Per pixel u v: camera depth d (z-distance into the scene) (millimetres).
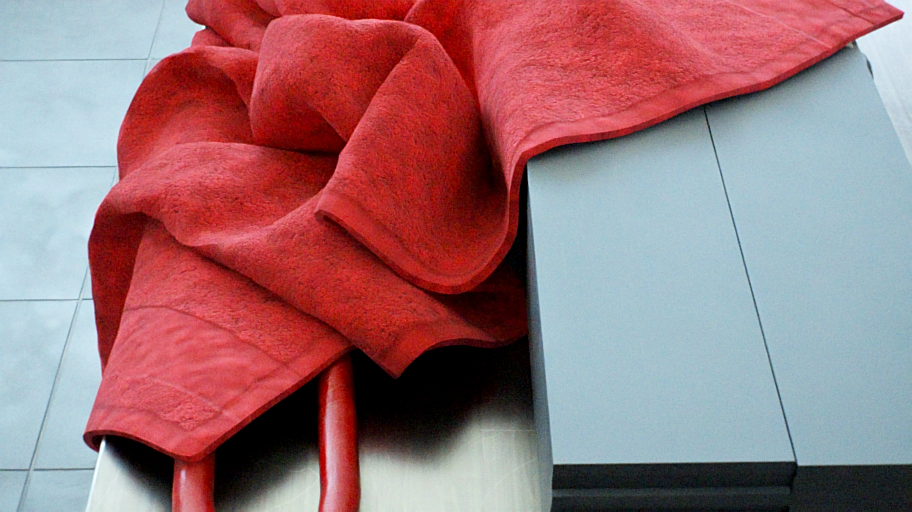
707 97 689
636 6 724
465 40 794
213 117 809
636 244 615
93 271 801
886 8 767
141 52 2522
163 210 734
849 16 754
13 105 2395
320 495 611
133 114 833
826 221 627
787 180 651
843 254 610
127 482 640
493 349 706
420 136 707
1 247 2104
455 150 724
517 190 665
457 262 703
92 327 1969
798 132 680
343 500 600
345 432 631
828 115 691
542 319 579
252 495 634
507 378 690
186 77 827
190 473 612
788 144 672
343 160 691
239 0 883
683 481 526
